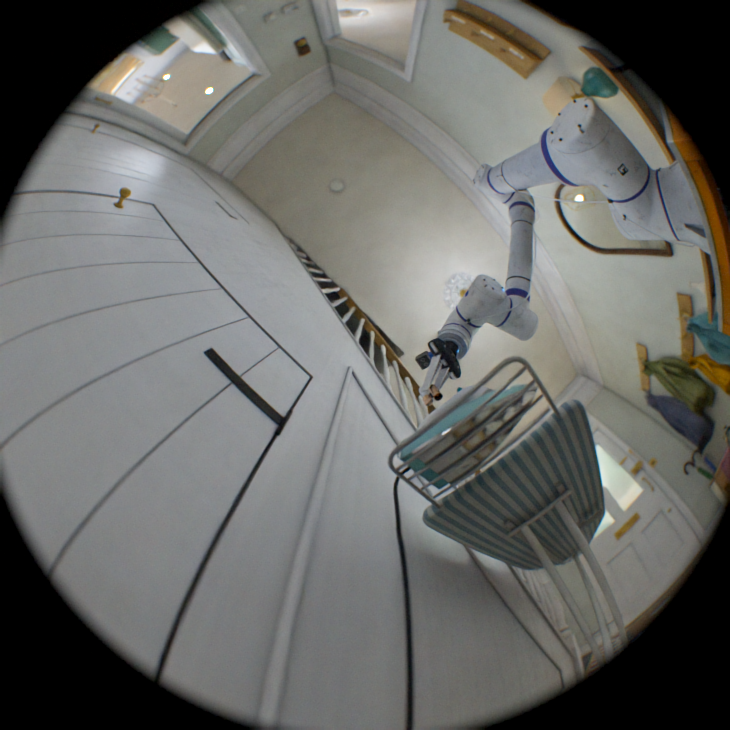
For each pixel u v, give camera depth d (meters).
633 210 0.200
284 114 1.493
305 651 0.096
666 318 0.654
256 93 1.023
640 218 0.198
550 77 0.286
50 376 0.081
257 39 0.425
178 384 0.243
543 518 0.386
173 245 0.411
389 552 0.297
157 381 0.217
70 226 0.131
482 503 0.353
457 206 1.866
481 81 0.615
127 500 0.106
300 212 1.928
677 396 0.627
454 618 0.227
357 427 0.540
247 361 0.399
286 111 1.471
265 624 0.105
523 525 0.358
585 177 0.243
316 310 0.976
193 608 0.076
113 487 0.102
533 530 0.401
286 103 1.365
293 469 0.303
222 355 0.353
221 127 1.146
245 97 0.995
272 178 1.811
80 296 0.147
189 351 0.294
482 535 0.391
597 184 0.233
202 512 0.163
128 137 0.422
